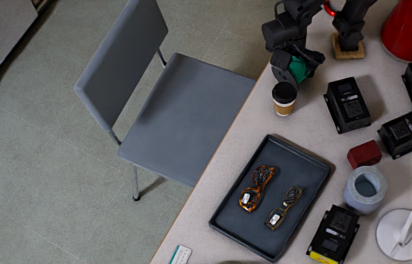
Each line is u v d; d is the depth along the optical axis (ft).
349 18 5.164
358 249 4.843
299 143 5.322
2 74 8.963
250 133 5.413
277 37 4.806
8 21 8.376
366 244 4.854
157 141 6.461
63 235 7.716
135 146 6.461
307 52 5.139
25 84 8.831
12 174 8.184
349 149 5.071
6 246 7.716
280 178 5.171
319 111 5.443
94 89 5.564
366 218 4.954
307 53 5.133
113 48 5.645
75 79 8.773
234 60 8.643
